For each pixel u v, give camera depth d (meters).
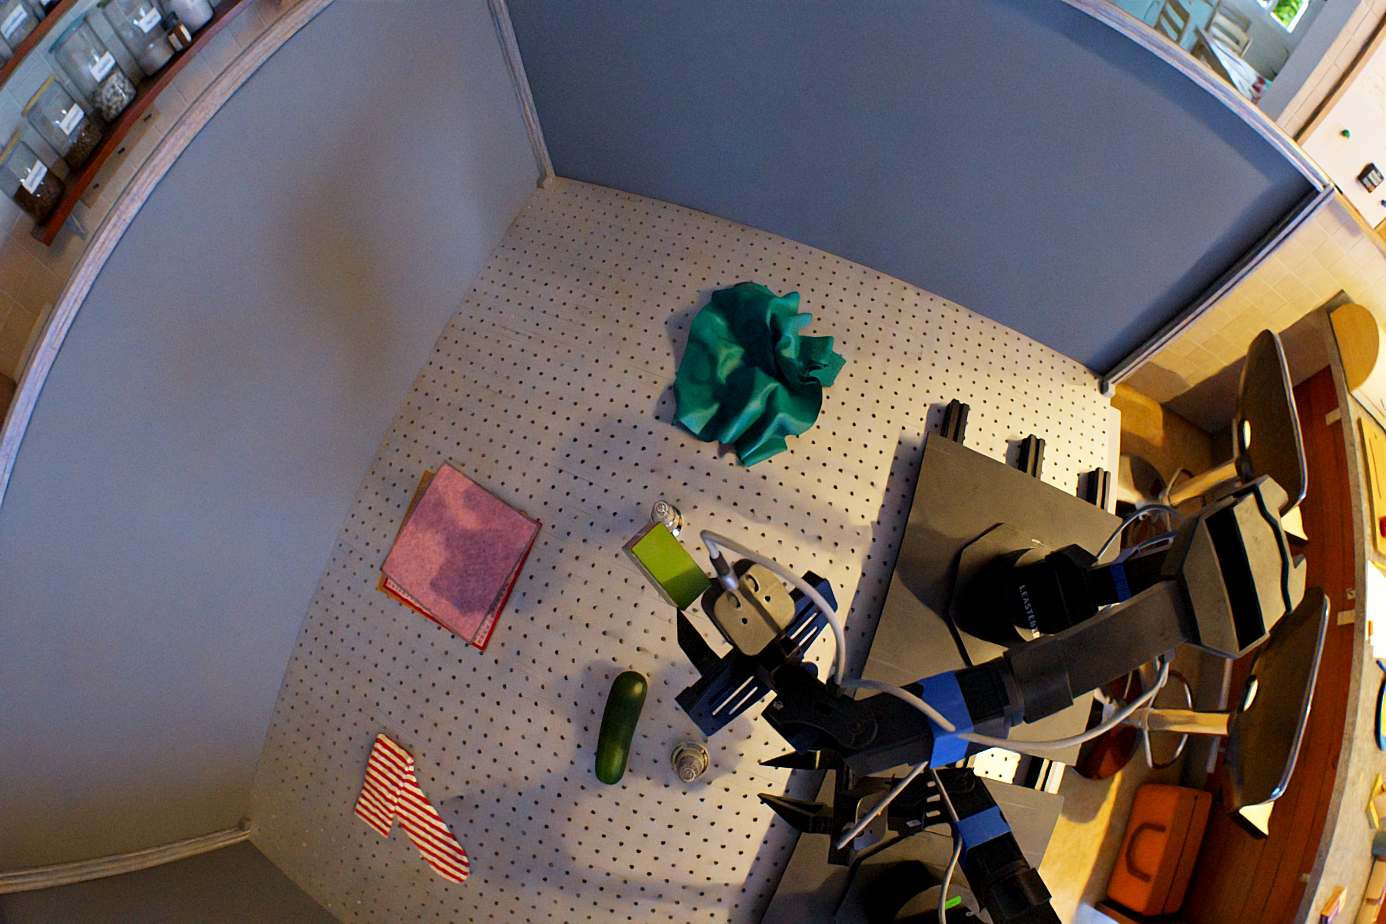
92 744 0.289
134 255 0.286
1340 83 0.373
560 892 0.565
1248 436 0.983
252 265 0.434
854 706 0.308
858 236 0.799
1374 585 0.574
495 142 0.755
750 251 0.867
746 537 0.716
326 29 0.376
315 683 0.650
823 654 0.665
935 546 0.669
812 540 0.713
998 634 0.593
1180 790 1.073
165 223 0.308
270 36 0.308
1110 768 1.275
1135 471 1.591
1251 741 0.602
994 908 0.289
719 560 0.306
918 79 0.511
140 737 0.368
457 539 0.712
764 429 0.715
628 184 0.896
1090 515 0.674
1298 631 0.605
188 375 0.395
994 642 0.608
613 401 0.783
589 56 0.653
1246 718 0.655
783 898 0.531
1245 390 0.936
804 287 0.842
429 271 0.741
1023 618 0.556
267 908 0.444
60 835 0.206
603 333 0.820
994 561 0.651
